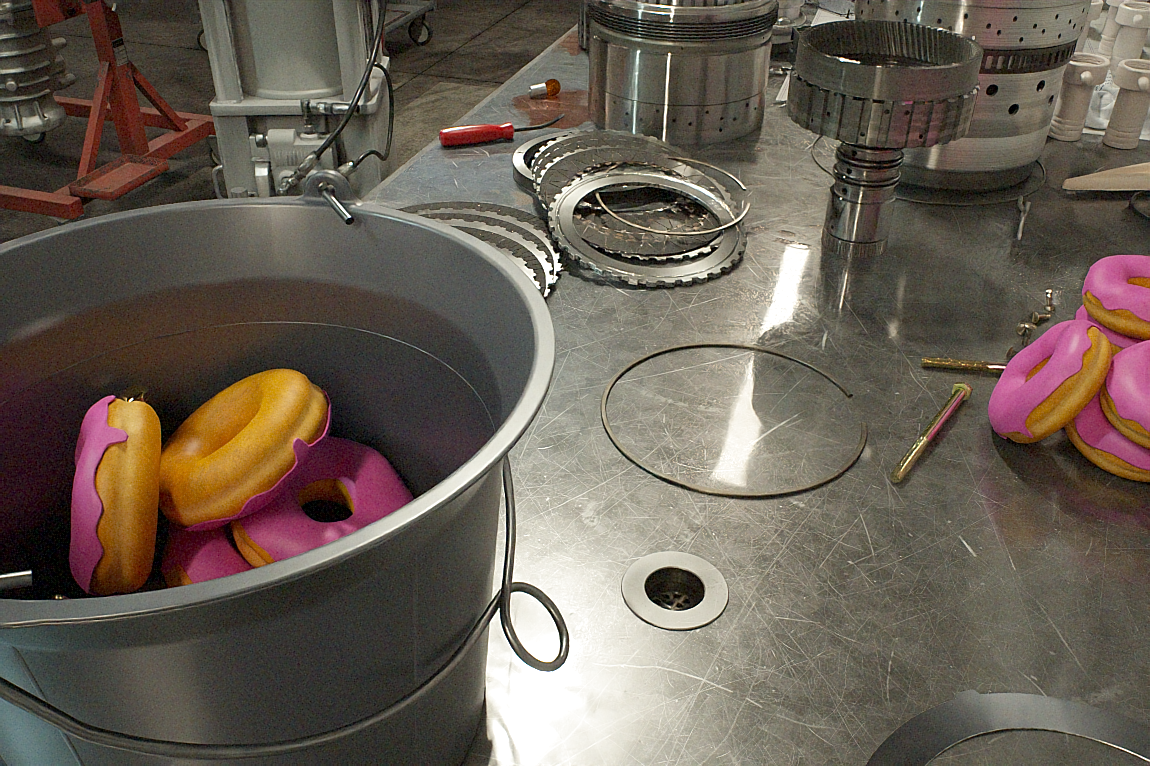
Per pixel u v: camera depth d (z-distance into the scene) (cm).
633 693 56.1
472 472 36.1
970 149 111.8
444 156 123.2
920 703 55.8
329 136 254.9
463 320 51.6
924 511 69.3
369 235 54.9
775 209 111.2
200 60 462.4
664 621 60.4
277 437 50.2
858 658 58.4
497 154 124.0
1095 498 70.7
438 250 52.8
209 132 345.1
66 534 55.3
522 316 46.6
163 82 434.8
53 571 54.7
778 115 137.3
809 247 103.4
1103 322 82.1
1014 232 107.0
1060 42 106.7
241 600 32.8
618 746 53.3
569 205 103.7
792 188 116.2
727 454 74.4
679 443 75.4
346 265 55.6
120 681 35.1
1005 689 56.7
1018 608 61.8
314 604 35.7
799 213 110.4
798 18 160.6
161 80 437.1
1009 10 102.9
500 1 563.0
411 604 39.8
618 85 126.8
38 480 53.1
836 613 61.3
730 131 128.4
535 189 113.2
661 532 67.2
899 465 72.1
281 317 57.4
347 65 259.6
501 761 52.4
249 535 52.2
